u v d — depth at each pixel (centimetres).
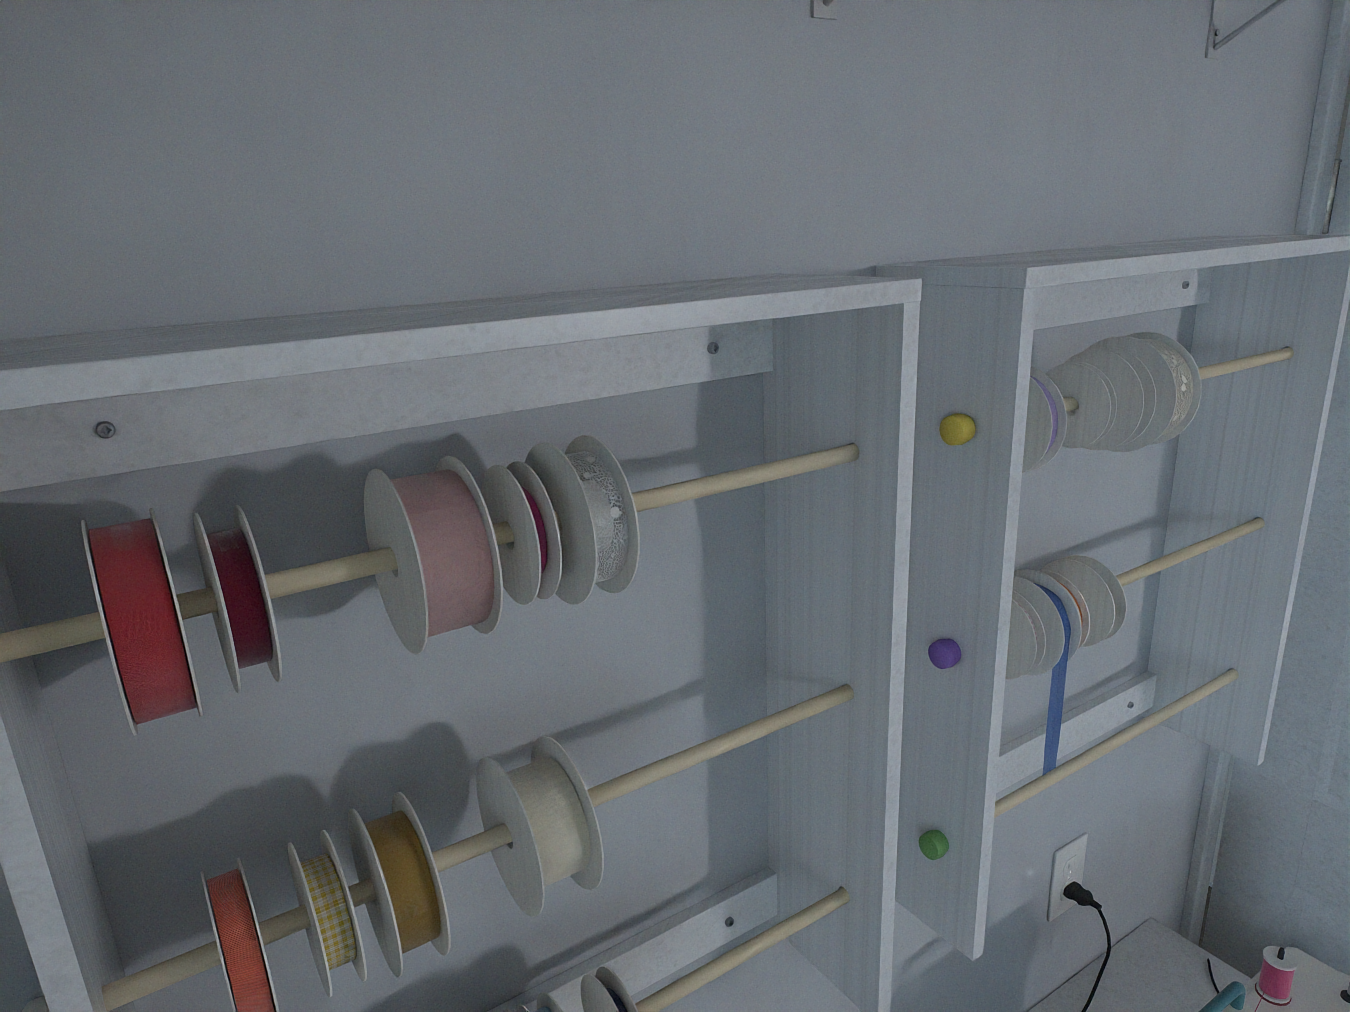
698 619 76.1
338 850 63.0
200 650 54.8
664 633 74.4
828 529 70.6
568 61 58.6
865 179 74.6
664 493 57.5
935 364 74.2
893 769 71.1
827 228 73.7
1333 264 94.8
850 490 67.6
